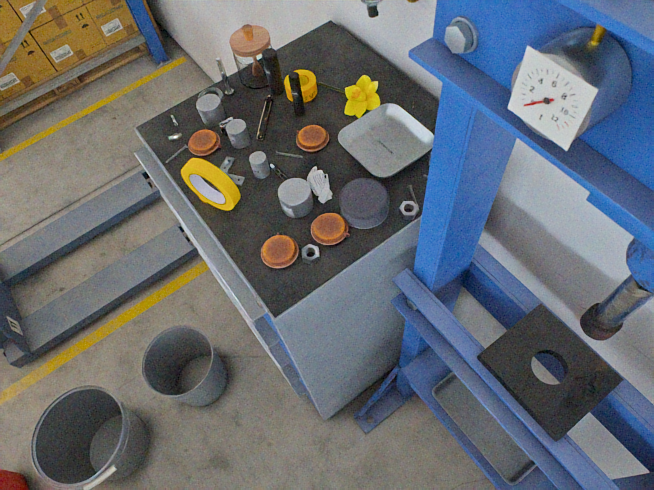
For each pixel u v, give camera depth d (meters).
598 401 0.744
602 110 0.323
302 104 0.994
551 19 0.350
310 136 0.967
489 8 0.392
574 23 0.337
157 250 1.986
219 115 1.019
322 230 0.854
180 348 1.724
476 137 0.536
